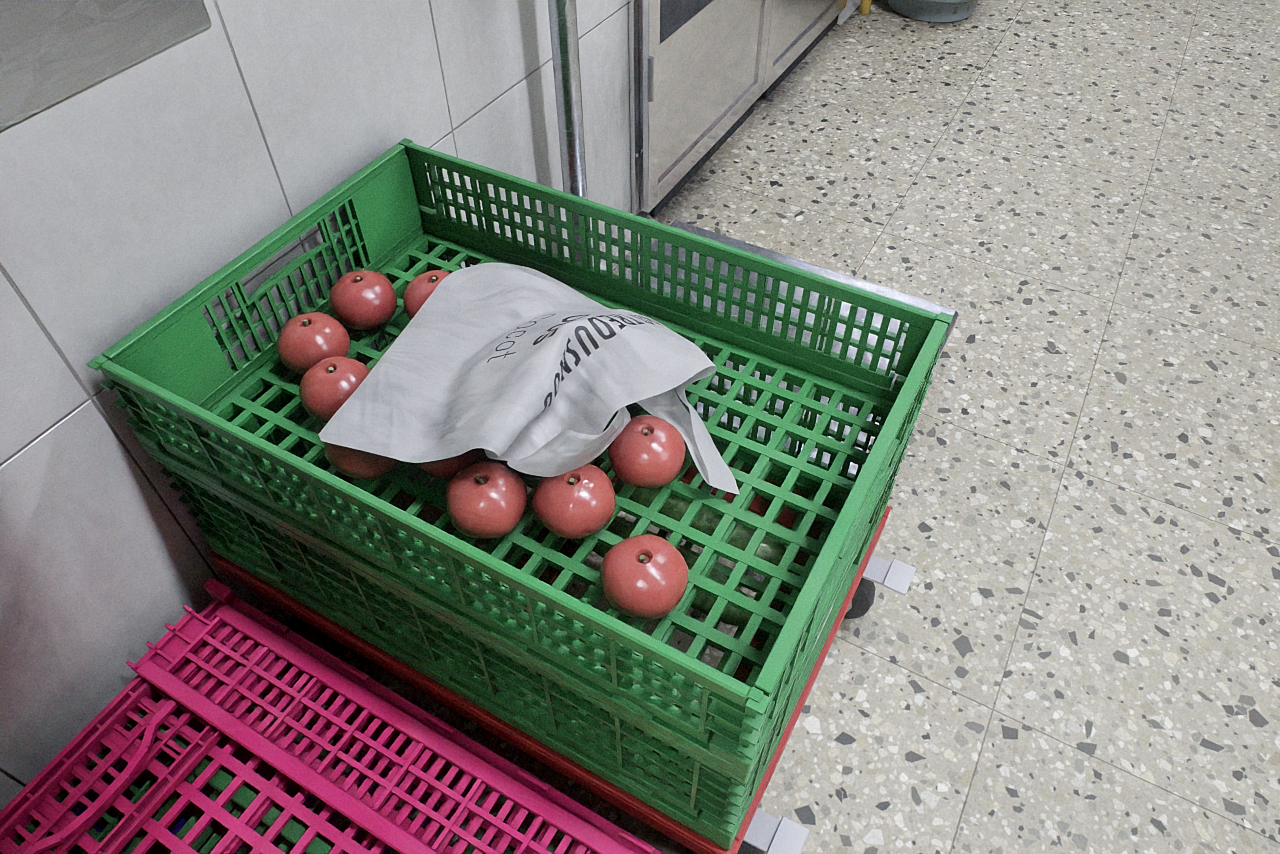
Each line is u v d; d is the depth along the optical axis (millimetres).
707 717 559
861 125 1799
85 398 720
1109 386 1287
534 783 758
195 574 909
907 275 1465
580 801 889
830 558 566
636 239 838
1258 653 996
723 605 670
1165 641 1007
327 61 815
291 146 814
